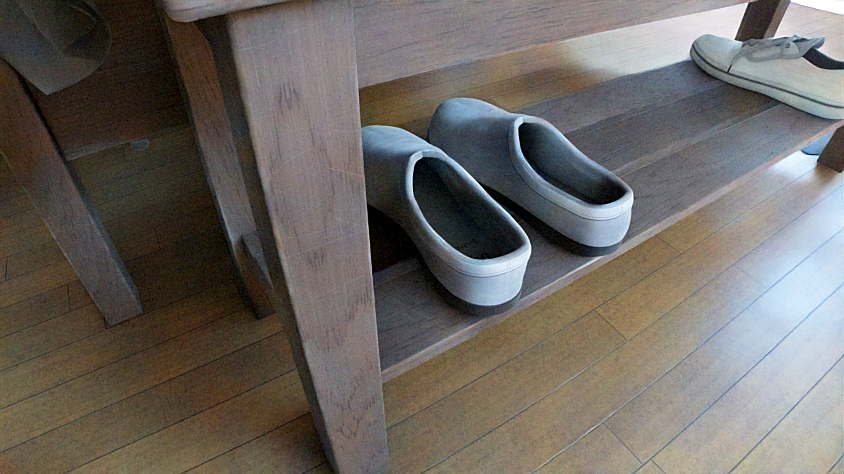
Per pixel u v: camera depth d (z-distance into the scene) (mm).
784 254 667
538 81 1082
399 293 419
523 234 390
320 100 194
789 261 656
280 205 213
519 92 1038
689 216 731
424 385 522
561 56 1198
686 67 796
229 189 461
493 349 556
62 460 448
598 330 573
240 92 176
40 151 422
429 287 424
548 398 508
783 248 676
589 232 429
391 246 462
